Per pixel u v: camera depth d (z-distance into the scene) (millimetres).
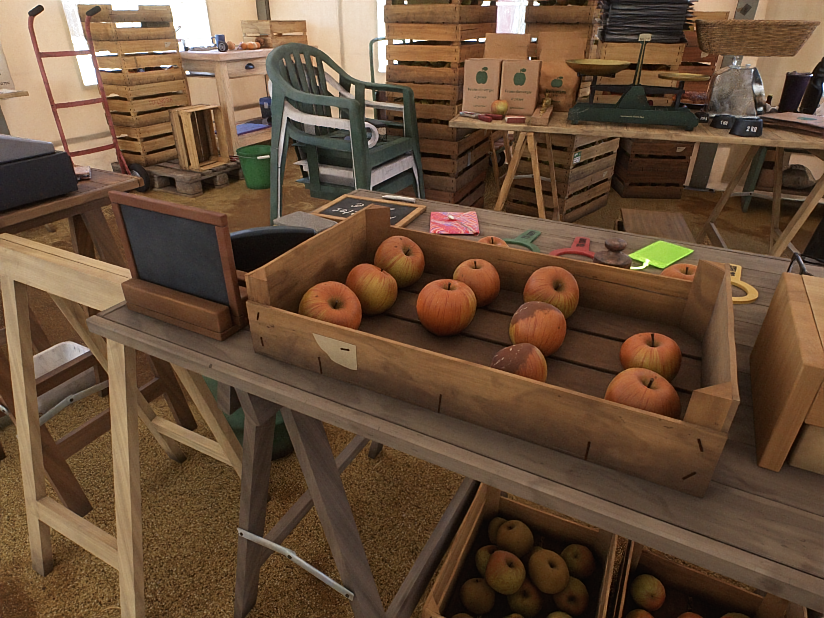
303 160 2504
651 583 1109
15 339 1041
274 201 2500
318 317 614
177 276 703
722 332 536
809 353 446
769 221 3283
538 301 618
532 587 1108
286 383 600
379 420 545
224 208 3451
